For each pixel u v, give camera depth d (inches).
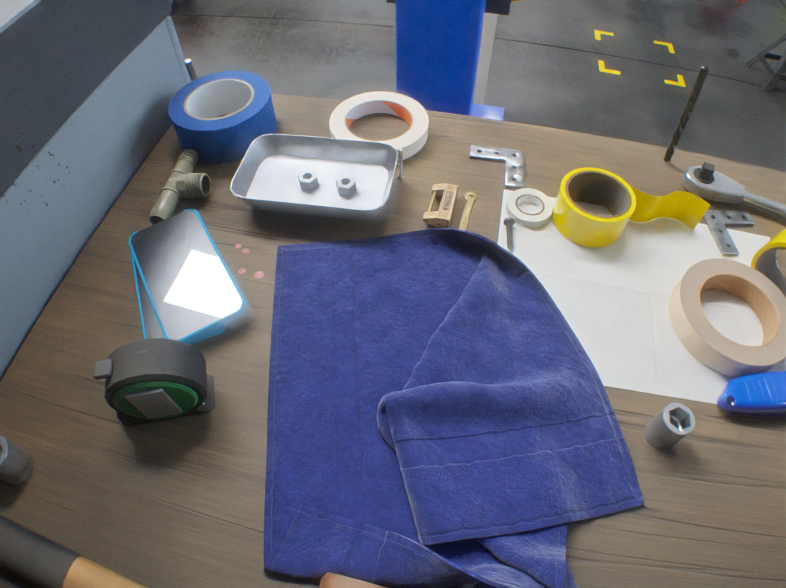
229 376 16.33
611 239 19.03
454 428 14.78
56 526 13.42
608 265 18.84
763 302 17.06
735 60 94.50
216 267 18.00
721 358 15.67
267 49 93.93
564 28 98.93
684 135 79.09
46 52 15.68
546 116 81.14
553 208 20.05
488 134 23.30
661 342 16.92
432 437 14.58
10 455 13.38
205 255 18.32
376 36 96.12
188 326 16.57
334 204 20.07
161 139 23.40
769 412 14.83
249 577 12.87
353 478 14.35
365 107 23.80
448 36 59.80
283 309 17.67
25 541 12.19
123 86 20.26
